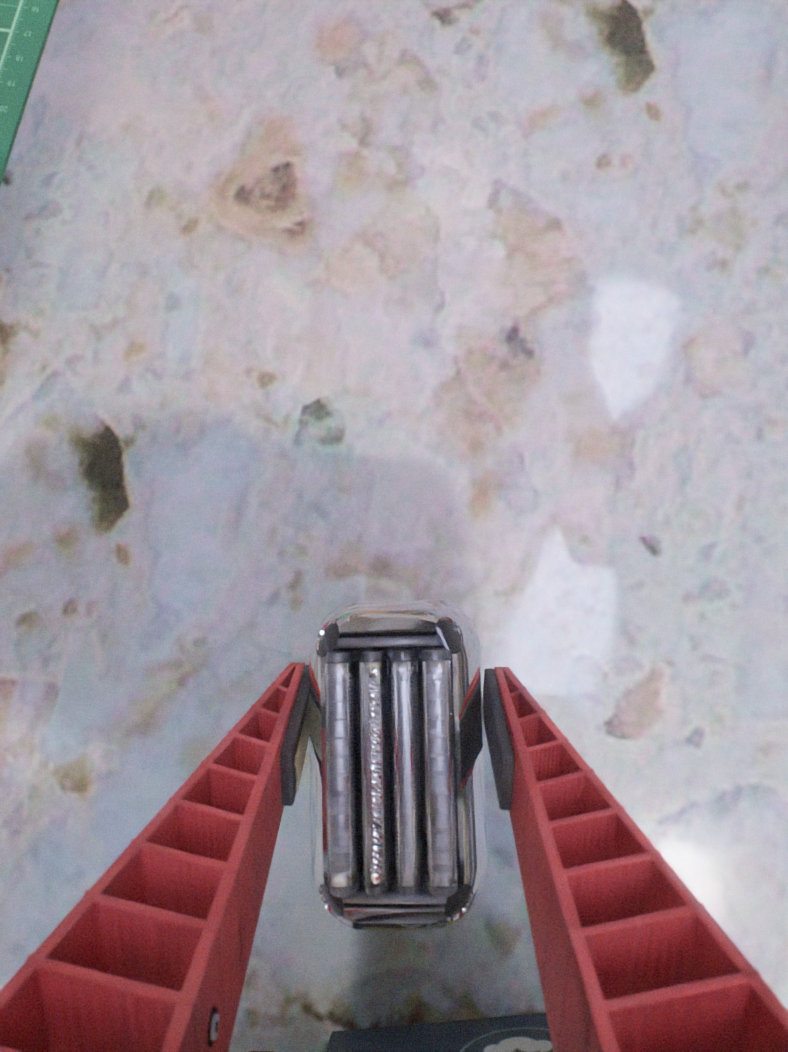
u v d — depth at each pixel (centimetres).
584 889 9.3
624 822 10.2
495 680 14.8
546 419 29.1
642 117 30.5
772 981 25.8
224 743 12.1
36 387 31.2
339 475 29.6
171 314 31.1
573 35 31.2
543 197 30.4
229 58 32.5
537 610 28.2
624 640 27.8
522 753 12.0
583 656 27.8
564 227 30.1
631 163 30.3
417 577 28.8
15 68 33.2
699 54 30.6
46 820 28.8
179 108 32.4
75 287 31.7
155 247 31.6
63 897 28.3
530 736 13.3
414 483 29.3
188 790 10.8
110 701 29.2
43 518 30.4
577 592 28.1
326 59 32.1
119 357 31.1
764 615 27.4
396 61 31.8
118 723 29.0
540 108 30.9
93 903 8.6
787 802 26.5
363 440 29.7
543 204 30.3
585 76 30.9
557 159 30.6
